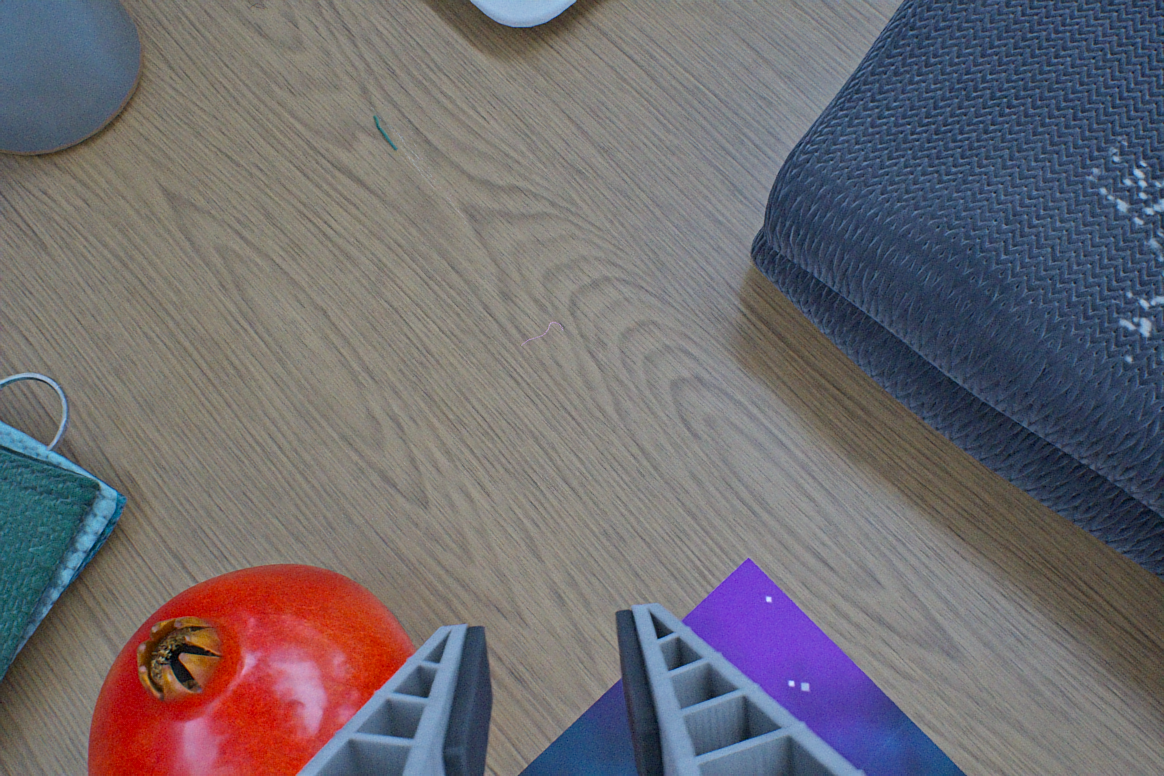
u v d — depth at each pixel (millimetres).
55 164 445
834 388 387
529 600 369
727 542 371
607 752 349
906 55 358
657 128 429
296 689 288
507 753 352
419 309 410
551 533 376
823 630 358
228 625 295
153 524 388
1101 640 351
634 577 369
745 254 407
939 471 373
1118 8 355
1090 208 329
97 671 372
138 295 421
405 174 430
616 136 429
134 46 447
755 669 354
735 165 421
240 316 414
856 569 364
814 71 433
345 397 400
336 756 92
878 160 344
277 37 458
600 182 423
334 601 310
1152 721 341
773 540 370
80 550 369
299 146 439
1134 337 314
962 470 373
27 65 401
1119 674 347
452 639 122
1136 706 343
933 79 353
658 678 101
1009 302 320
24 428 405
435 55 449
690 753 84
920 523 368
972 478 372
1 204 440
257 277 420
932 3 361
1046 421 322
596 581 369
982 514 367
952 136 343
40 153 442
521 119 435
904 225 331
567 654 362
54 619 379
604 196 420
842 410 384
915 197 334
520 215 420
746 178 418
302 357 406
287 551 381
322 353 406
